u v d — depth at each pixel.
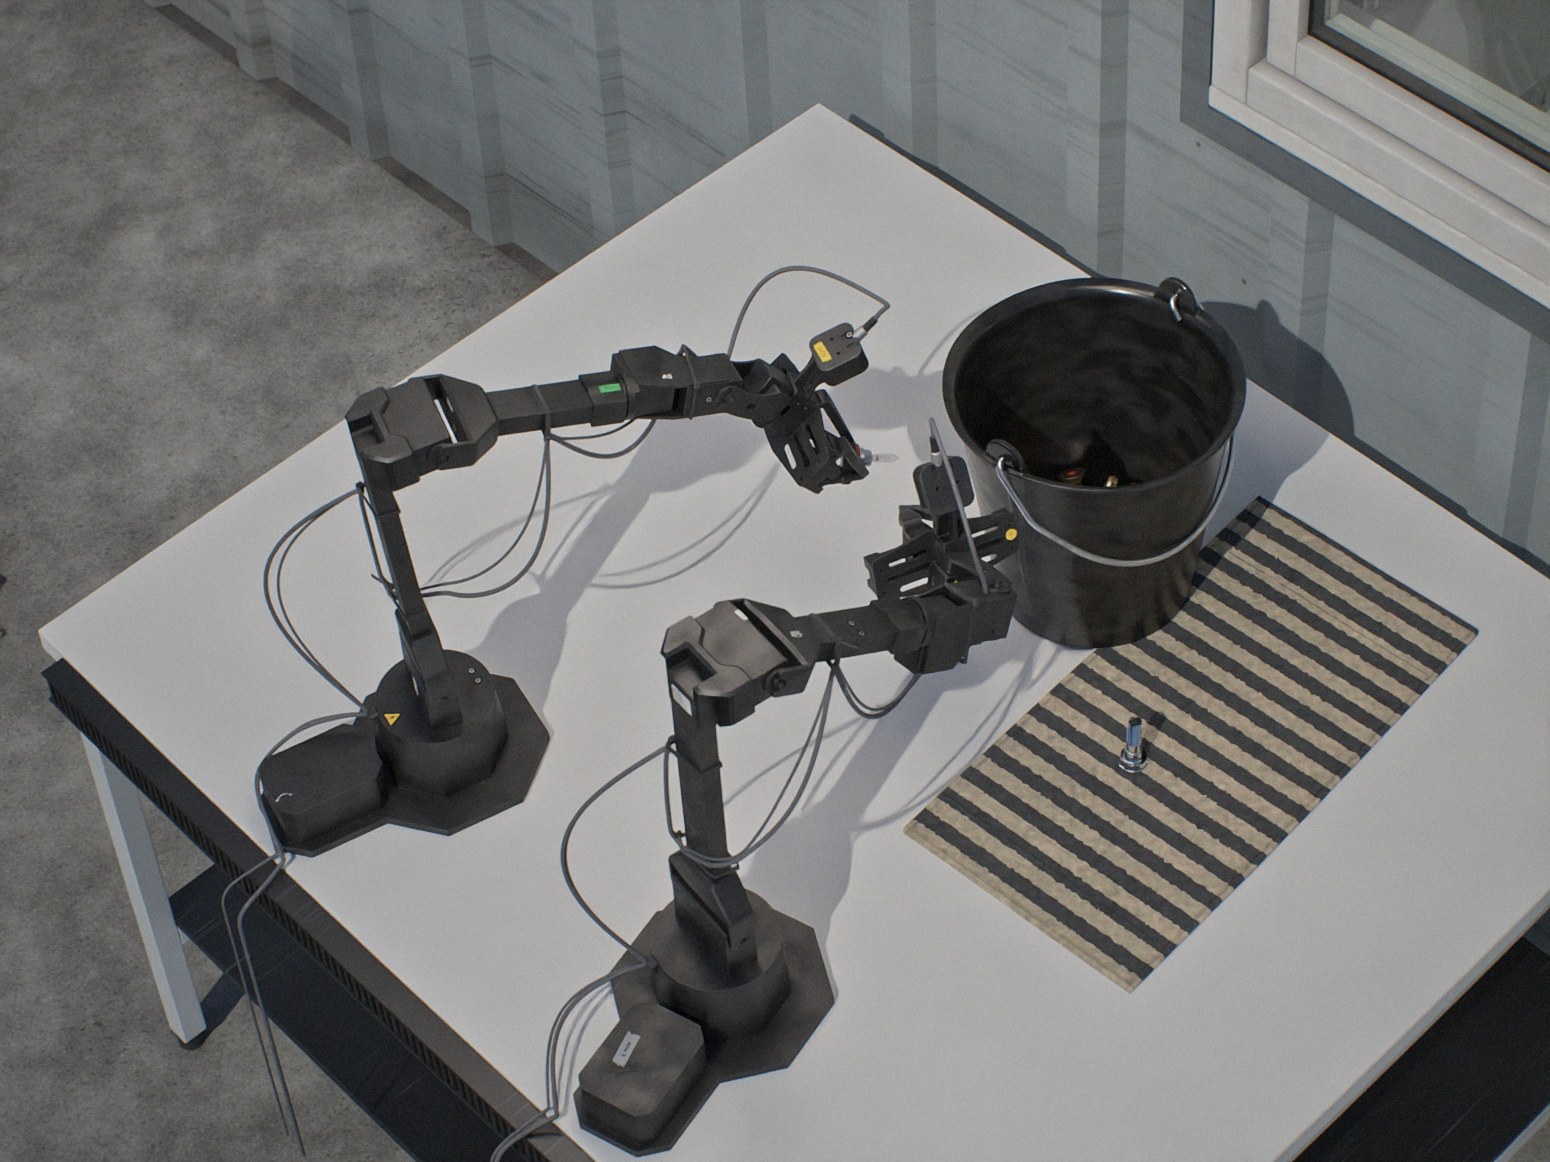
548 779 3.320
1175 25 3.562
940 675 3.388
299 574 3.530
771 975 3.056
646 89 4.468
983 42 3.842
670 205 3.911
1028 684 3.374
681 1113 3.026
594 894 3.217
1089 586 3.312
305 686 3.420
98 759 3.610
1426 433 3.609
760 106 4.254
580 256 4.860
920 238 3.849
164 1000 3.948
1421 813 3.231
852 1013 3.106
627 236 3.877
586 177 4.721
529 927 3.193
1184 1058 3.049
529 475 3.614
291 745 3.366
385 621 3.477
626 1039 3.030
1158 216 3.770
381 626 3.473
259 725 3.387
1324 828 3.226
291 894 3.238
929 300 3.775
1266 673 3.361
